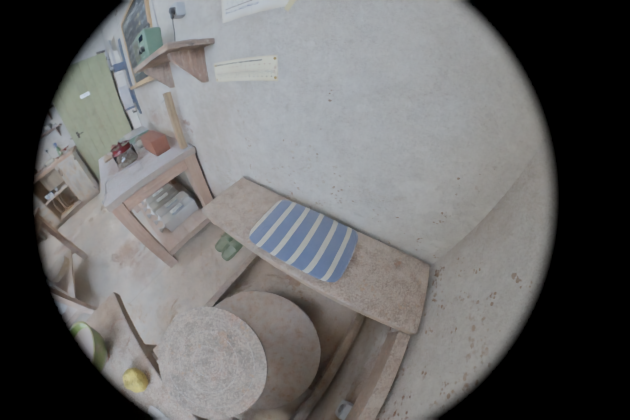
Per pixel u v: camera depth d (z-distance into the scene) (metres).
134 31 0.583
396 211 0.511
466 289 0.280
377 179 0.487
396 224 0.541
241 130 0.687
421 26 0.185
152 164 0.869
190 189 1.766
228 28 0.389
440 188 0.377
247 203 0.723
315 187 0.659
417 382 0.220
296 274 0.507
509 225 0.212
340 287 0.475
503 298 0.155
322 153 0.545
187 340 0.290
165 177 0.919
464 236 0.392
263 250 0.566
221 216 0.667
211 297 1.042
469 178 0.307
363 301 0.438
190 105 0.781
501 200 0.261
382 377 0.288
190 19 0.407
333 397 0.500
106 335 0.254
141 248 1.251
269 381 0.564
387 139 0.397
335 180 0.584
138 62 0.502
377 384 0.275
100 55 1.061
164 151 0.966
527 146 0.165
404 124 0.347
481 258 0.275
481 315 0.188
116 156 0.782
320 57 0.349
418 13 0.169
